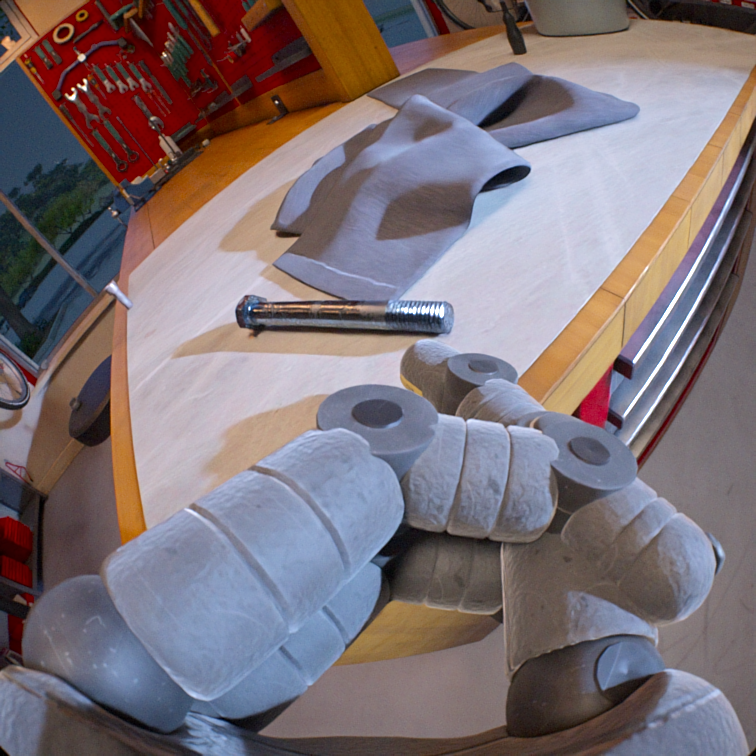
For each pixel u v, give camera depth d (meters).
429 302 0.178
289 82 0.788
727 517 0.634
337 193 0.295
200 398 0.243
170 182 1.272
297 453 0.060
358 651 0.256
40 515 2.055
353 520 0.054
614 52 0.362
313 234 0.294
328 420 0.069
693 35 0.346
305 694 0.817
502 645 0.732
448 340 0.180
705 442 0.764
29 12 0.754
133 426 0.267
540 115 0.261
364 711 0.739
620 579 0.050
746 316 0.858
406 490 0.065
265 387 0.218
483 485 0.063
